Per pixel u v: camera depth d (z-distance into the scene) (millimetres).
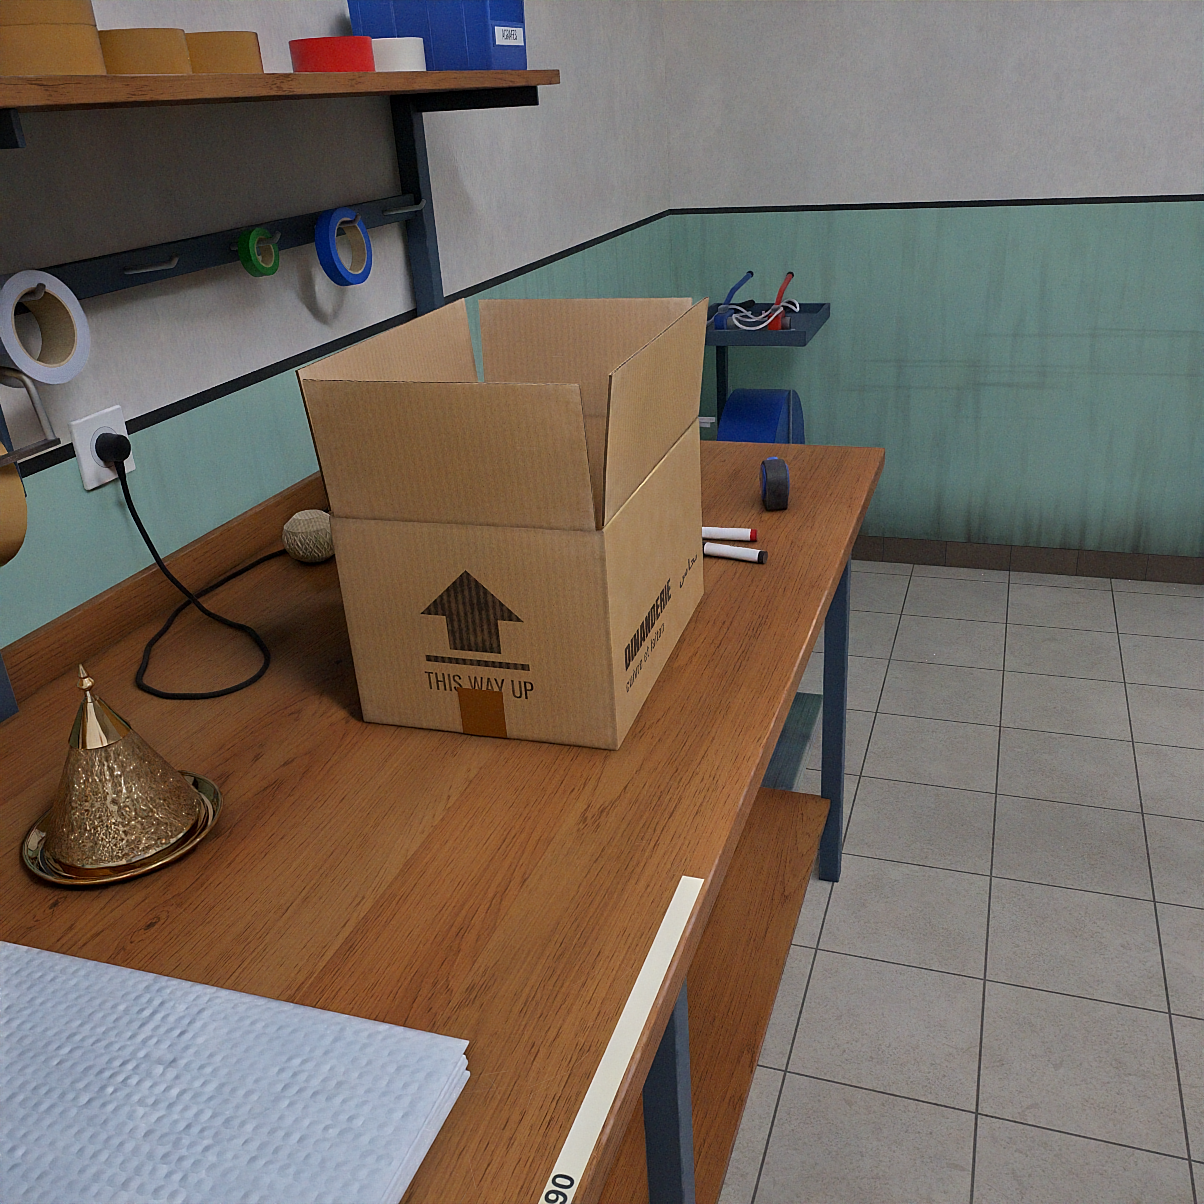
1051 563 3575
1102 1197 1613
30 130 1252
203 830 1005
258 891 926
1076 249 3189
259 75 1138
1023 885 2236
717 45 3277
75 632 1324
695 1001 1733
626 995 796
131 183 1400
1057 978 2003
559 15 2590
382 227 1954
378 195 1934
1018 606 3390
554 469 977
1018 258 3247
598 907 884
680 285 3601
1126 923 2121
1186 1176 1635
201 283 1535
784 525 1618
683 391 1214
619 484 1022
